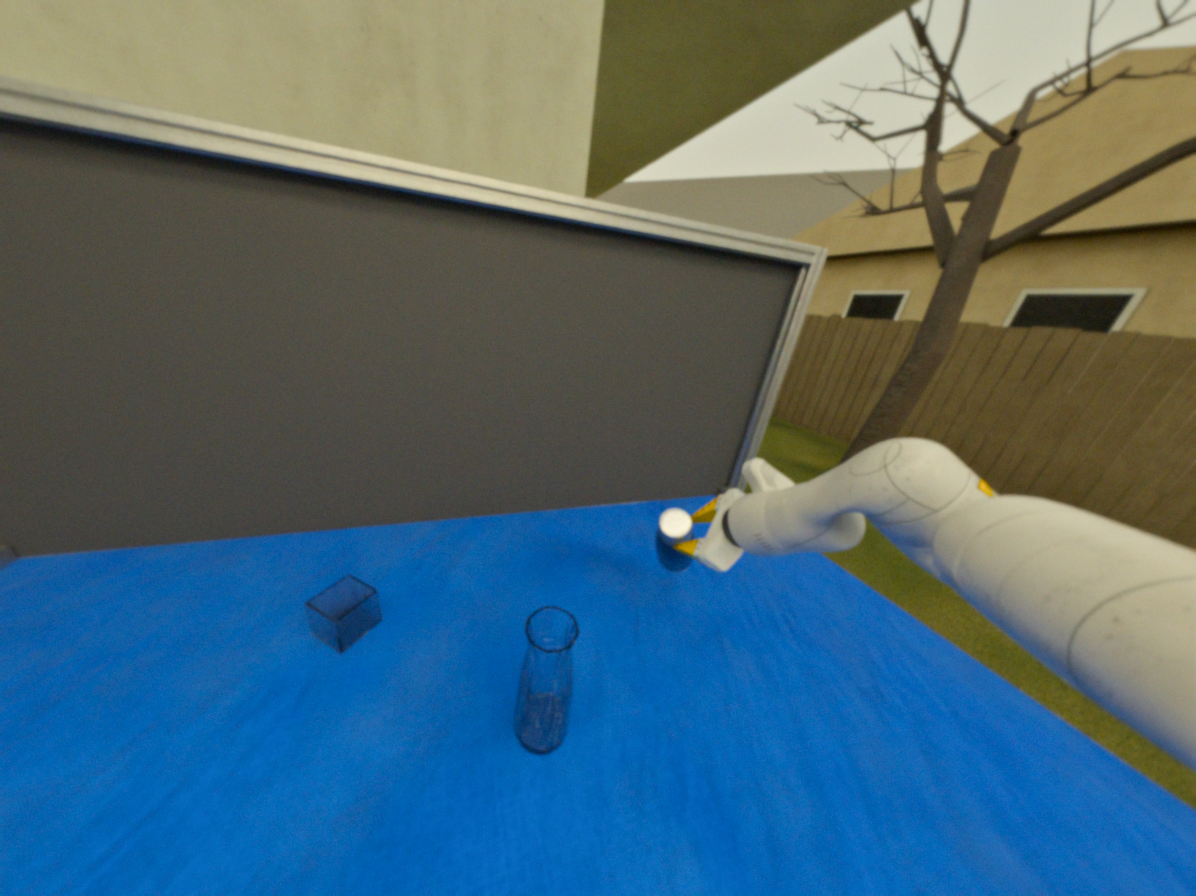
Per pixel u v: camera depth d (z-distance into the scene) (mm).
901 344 4088
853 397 4588
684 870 388
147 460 695
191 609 629
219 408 696
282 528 830
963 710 590
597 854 393
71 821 379
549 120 929
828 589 838
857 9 1359
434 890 359
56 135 504
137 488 710
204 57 709
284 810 402
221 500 765
